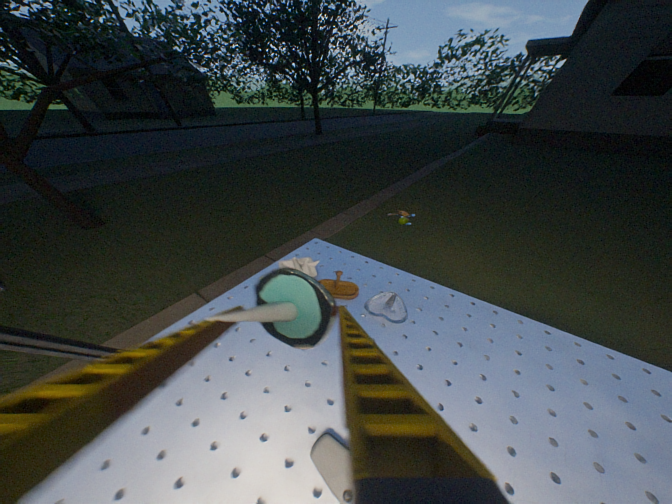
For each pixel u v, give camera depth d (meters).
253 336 0.416
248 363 0.374
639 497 0.252
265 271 0.574
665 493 0.255
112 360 0.078
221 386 0.343
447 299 0.501
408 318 0.456
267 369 0.366
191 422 0.305
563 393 0.341
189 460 0.273
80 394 0.058
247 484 0.256
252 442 0.288
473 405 0.326
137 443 0.285
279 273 0.173
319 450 0.270
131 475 0.261
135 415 0.310
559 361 0.384
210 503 0.244
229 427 0.301
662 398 0.338
